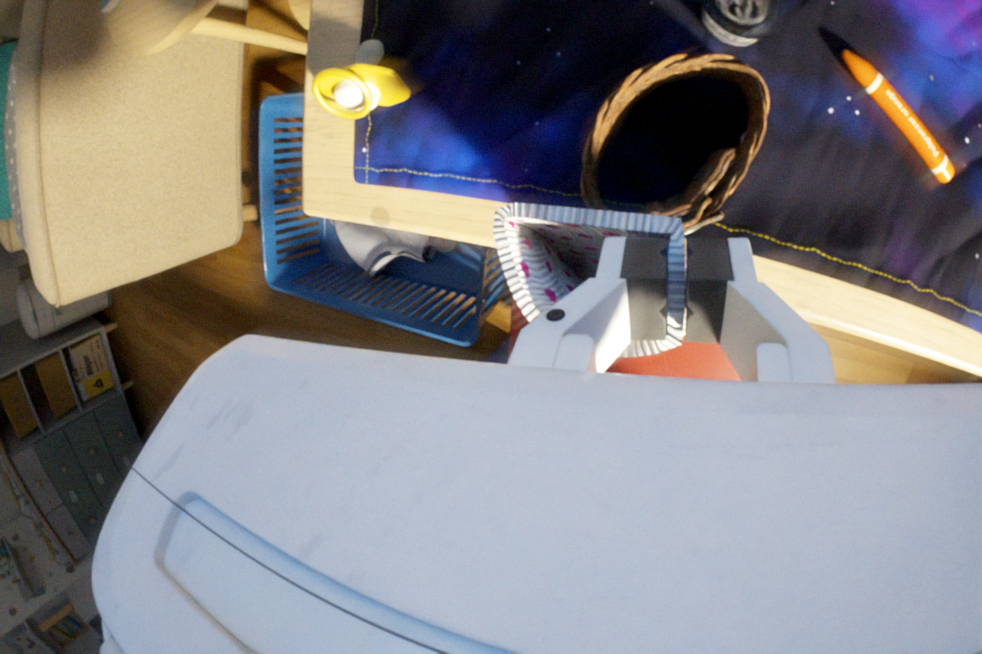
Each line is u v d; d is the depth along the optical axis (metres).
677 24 0.133
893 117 0.096
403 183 0.210
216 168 0.666
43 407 1.510
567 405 0.054
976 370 0.101
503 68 0.170
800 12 0.106
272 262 0.810
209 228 0.687
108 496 1.709
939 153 0.086
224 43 0.588
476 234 0.203
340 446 0.060
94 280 0.498
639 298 0.084
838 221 0.128
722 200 0.116
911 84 0.090
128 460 1.844
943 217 0.099
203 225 0.673
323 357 0.078
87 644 1.326
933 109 0.087
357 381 0.070
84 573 1.430
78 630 1.250
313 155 0.229
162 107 0.526
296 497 0.055
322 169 0.229
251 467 0.062
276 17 0.795
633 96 0.133
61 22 0.314
